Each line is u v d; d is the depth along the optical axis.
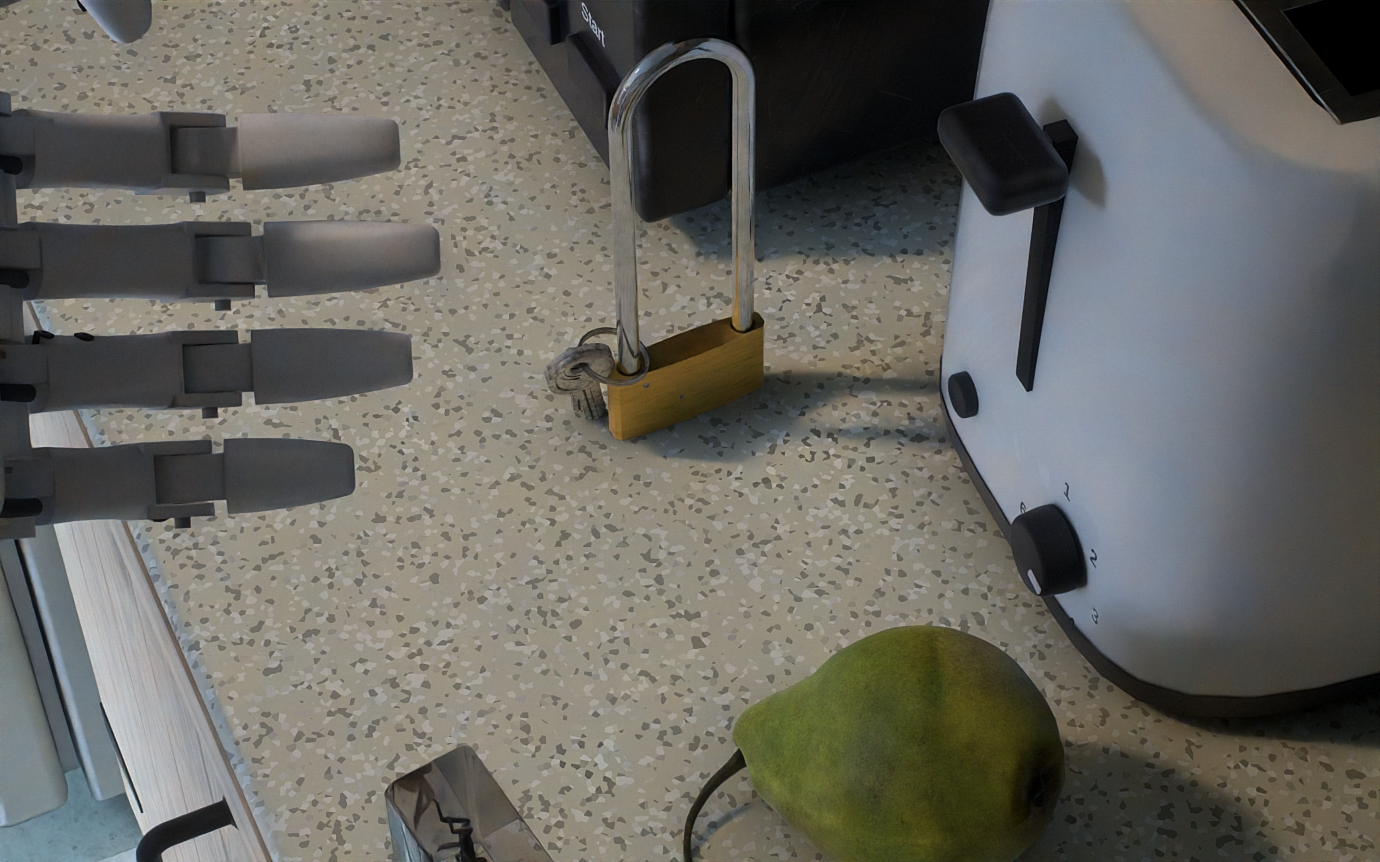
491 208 0.896
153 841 1.050
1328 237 0.629
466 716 0.762
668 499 0.813
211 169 0.518
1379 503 0.693
